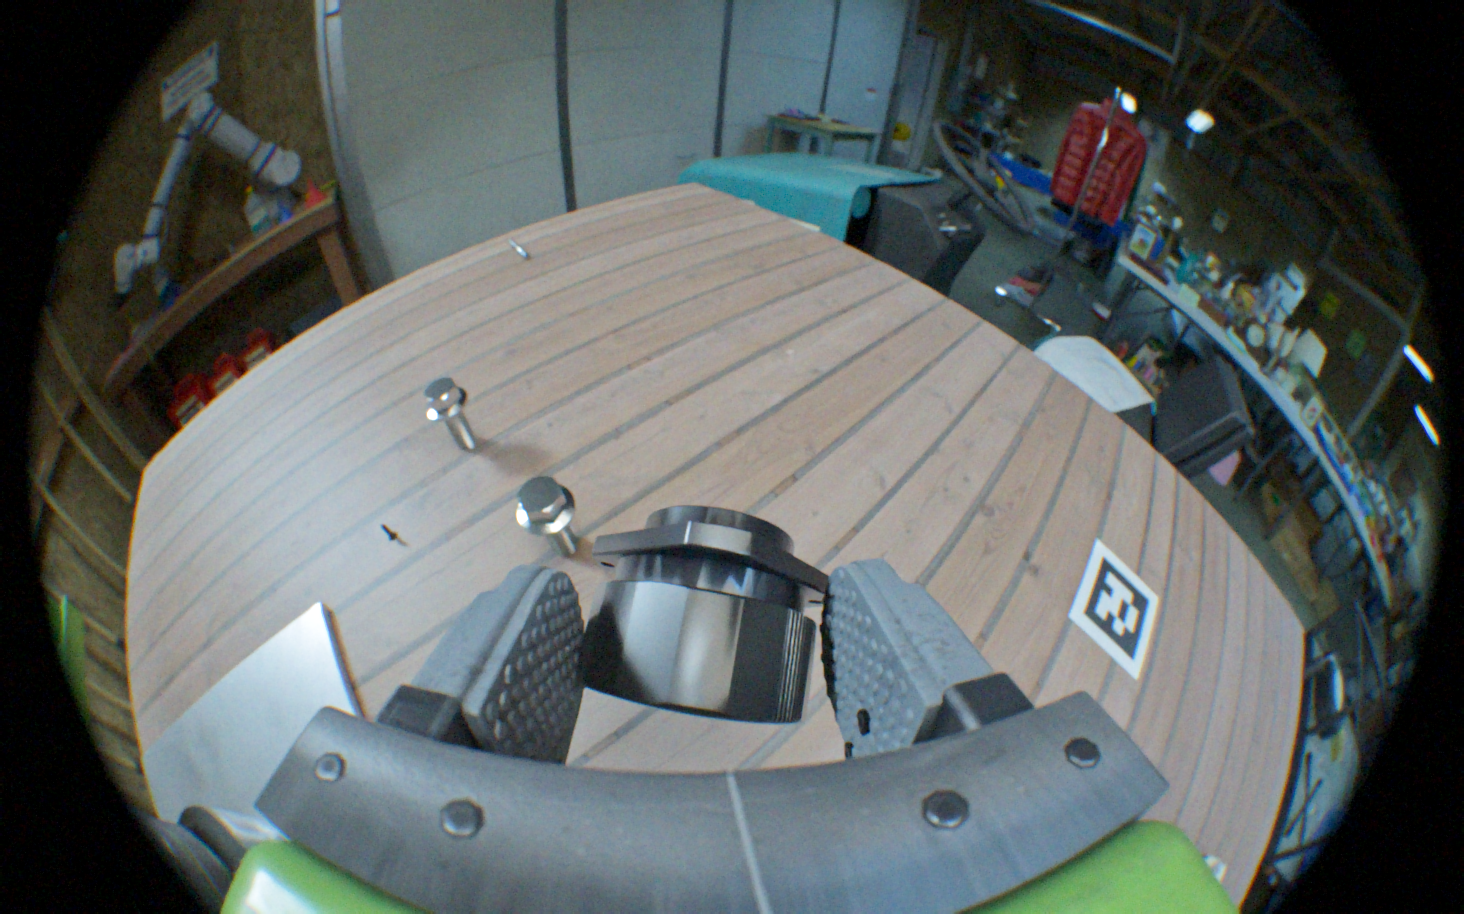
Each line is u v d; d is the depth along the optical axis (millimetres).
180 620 123
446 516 243
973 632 223
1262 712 136
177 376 900
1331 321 1491
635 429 305
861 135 2664
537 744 58
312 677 147
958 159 732
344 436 273
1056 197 1847
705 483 280
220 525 191
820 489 284
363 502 239
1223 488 1578
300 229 957
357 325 375
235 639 143
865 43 2764
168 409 869
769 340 385
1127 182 1470
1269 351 1279
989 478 302
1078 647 213
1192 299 1388
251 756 93
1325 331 1648
